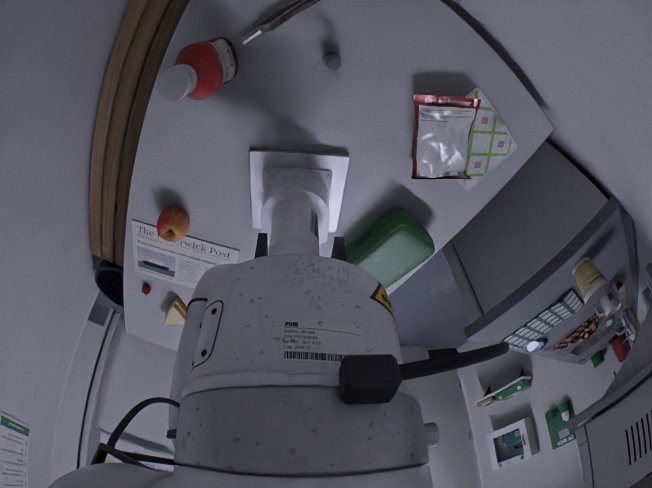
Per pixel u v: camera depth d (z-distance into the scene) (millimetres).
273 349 76
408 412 63
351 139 513
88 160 777
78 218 862
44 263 647
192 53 260
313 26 363
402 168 558
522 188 753
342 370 57
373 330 90
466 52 383
